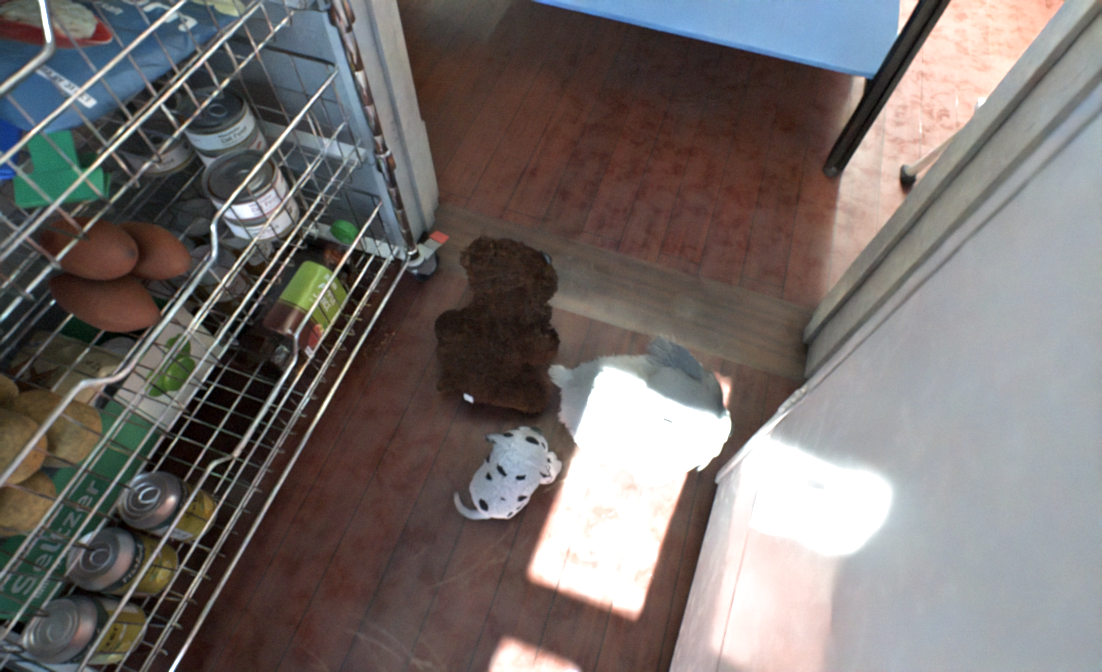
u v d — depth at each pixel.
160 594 0.842
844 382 0.492
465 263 0.911
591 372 0.925
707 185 1.271
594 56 1.483
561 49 1.493
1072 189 0.282
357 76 0.714
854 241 1.203
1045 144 0.330
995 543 0.246
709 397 0.788
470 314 0.915
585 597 0.855
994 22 1.601
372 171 0.962
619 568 0.876
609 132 1.346
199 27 0.561
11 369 0.708
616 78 1.442
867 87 1.149
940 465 0.307
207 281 0.842
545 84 1.424
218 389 1.003
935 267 0.414
